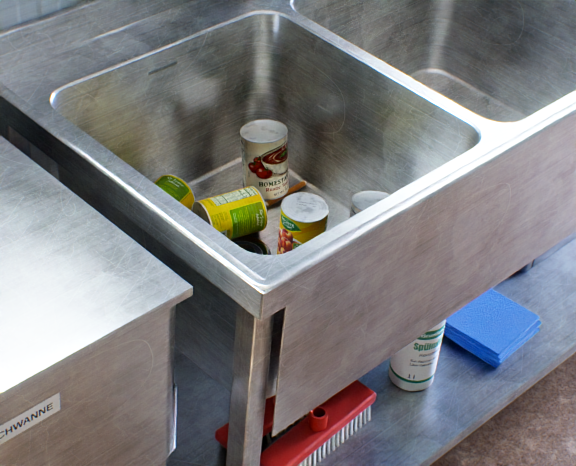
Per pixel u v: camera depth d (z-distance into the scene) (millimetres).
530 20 2276
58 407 1458
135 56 1884
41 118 1730
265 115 2145
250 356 1588
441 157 1888
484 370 2412
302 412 1733
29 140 1765
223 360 1709
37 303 1475
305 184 2130
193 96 2015
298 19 2017
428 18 2401
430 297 1845
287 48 2052
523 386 2394
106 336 1446
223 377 1731
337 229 1593
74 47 1889
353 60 1949
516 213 1914
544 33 2264
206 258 1546
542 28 2263
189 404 2276
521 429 2571
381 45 2332
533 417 2600
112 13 1918
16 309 1464
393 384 2361
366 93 1955
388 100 1926
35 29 1822
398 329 1821
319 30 1995
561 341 2497
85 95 1840
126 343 1492
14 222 1590
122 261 1548
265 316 1514
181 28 1962
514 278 2640
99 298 1491
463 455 2501
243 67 2072
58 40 1865
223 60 2027
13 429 1418
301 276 1528
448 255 1816
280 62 2076
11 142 1841
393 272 1716
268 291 1490
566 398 2653
